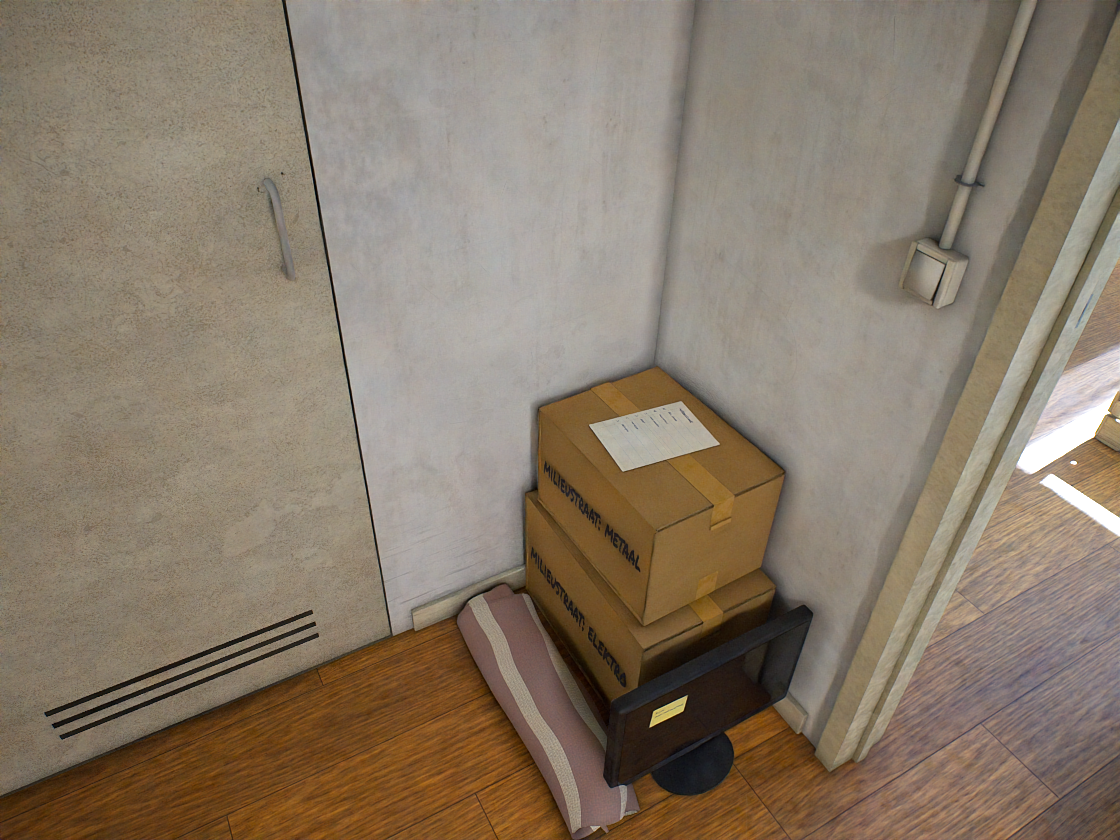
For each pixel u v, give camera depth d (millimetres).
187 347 1279
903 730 1760
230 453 1426
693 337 1676
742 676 1540
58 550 1366
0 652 1420
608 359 1762
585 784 1536
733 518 1511
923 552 1277
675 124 1503
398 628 1919
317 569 1684
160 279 1201
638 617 1565
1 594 1359
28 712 1522
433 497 1734
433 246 1395
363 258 1343
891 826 1599
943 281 1076
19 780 1604
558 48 1307
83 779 1640
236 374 1347
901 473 1285
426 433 1623
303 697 1794
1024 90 945
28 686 1490
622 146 1472
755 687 1602
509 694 1719
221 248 1219
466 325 1523
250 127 1145
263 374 1371
